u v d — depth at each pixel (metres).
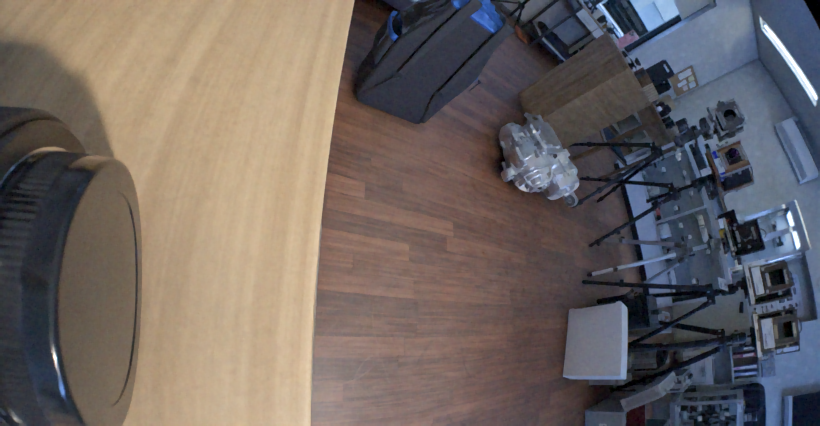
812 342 1.587
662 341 2.859
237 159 0.092
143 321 0.065
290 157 0.103
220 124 0.091
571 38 2.945
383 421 0.881
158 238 0.073
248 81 0.101
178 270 0.074
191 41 0.091
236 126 0.094
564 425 1.380
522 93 2.085
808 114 1.612
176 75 0.085
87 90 0.066
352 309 0.944
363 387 0.884
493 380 1.181
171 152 0.080
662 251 2.575
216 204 0.085
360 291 0.977
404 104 1.217
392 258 1.080
